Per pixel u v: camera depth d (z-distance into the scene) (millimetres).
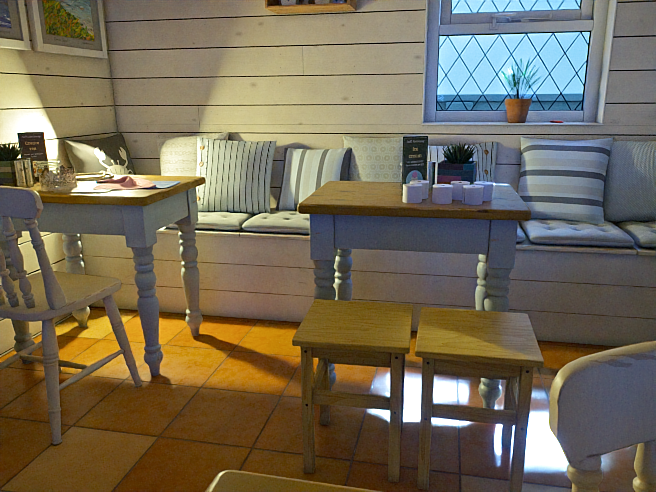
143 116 3166
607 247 2410
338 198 1941
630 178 2590
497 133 2800
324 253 1912
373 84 2861
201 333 2674
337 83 2896
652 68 2585
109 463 1726
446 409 1526
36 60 2570
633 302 2430
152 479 1652
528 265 2481
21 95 2490
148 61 3074
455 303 2597
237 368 2325
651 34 2550
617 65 2611
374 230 1866
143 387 2178
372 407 1585
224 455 1761
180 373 2287
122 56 3097
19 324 2317
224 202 2874
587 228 2484
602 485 1612
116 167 2945
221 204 2877
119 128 3216
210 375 2269
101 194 2060
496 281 1830
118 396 2114
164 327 2747
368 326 1626
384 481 1636
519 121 2775
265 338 2613
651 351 546
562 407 522
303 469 1675
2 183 2205
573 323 2508
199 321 2615
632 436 548
